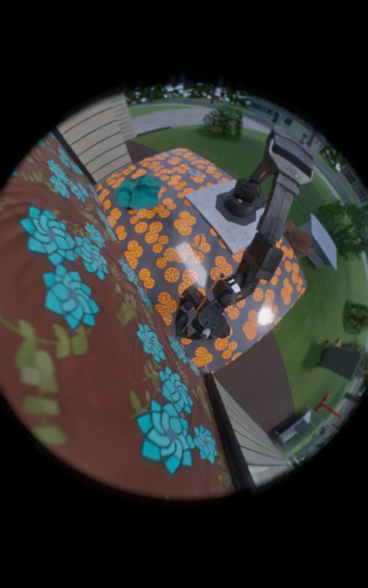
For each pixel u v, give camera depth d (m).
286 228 0.984
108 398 0.069
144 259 0.465
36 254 0.061
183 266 0.465
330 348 0.989
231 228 0.456
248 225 0.457
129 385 0.106
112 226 0.471
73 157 0.185
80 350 0.079
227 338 0.455
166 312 0.458
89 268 0.168
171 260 0.465
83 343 0.088
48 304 0.065
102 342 0.116
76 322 0.093
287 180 0.101
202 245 0.468
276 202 0.135
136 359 0.156
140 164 0.490
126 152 0.633
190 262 0.465
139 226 0.470
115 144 0.468
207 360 0.452
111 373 0.096
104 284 0.196
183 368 0.301
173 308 0.459
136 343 0.187
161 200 0.476
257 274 0.186
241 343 0.455
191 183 0.481
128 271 0.390
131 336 0.187
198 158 0.493
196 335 0.311
